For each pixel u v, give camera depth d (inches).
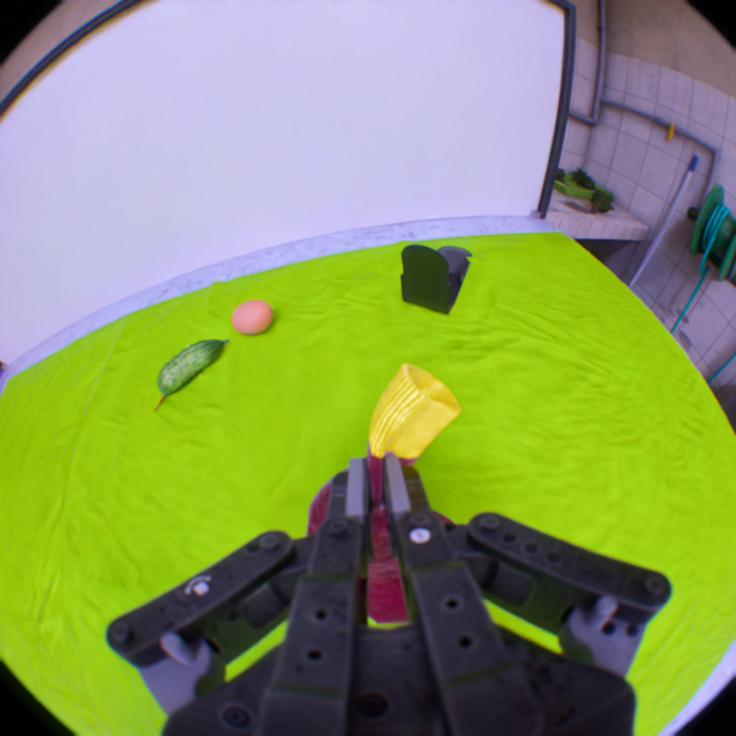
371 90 12.44
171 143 11.14
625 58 16.37
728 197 14.38
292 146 14.29
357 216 19.55
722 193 13.85
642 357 11.70
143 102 8.10
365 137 15.00
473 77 12.21
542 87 12.56
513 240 19.09
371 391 11.32
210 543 7.57
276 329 13.78
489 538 2.33
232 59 8.47
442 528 2.59
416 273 12.01
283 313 14.52
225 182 14.65
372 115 13.86
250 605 2.24
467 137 16.05
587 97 30.60
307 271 16.88
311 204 17.86
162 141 10.75
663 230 29.81
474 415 10.46
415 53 10.61
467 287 15.32
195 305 15.65
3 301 10.15
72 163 8.06
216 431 10.31
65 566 5.12
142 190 12.49
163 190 13.23
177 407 11.06
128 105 7.67
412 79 12.16
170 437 10.12
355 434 10.18
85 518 7.18
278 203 17.07
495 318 13.71
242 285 16.34
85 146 7.87
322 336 13.33
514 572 2.48
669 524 6.21
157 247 15.99
